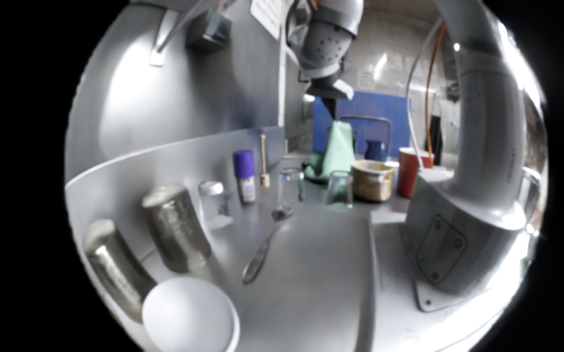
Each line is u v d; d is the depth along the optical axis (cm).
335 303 10.0
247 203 26.9
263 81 42.6
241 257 14.9
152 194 10.9
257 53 35.9
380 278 10.6
